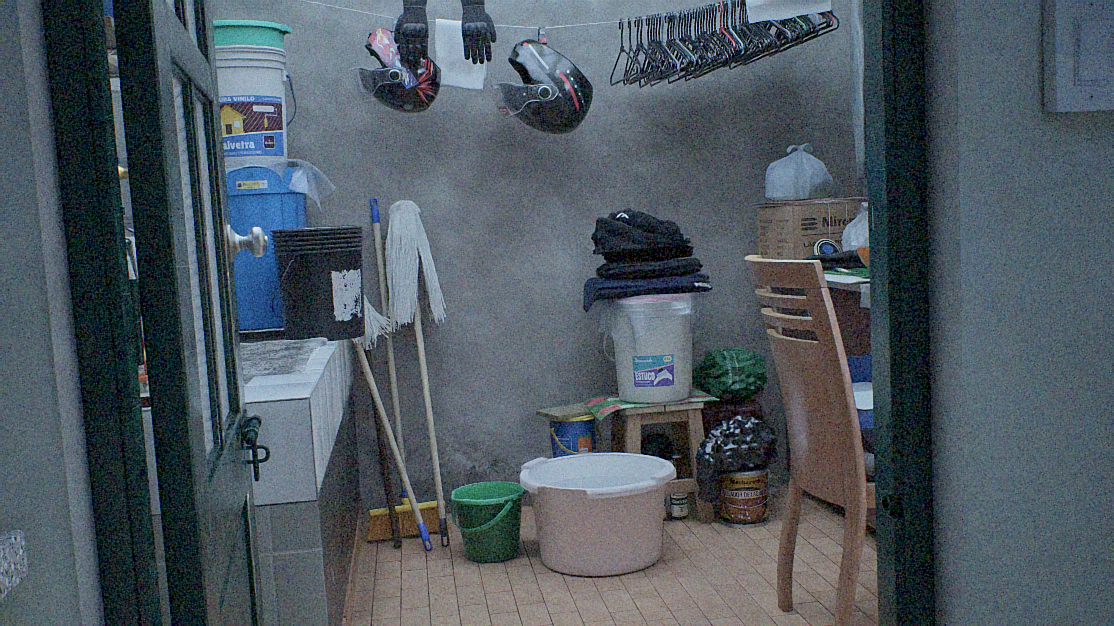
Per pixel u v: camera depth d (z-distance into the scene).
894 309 1.204
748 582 3.197
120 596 1.111
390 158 3.955
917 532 1.233
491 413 4.100
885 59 1.175
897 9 1.171
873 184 1.220
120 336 1.086
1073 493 1.187
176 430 1.191
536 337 4.096
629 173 4.089
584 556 3.300
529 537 3.752
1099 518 1.194
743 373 4.003
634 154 4.086
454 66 3.720
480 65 3.730
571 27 4.006
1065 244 1.156
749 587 3.156
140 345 1.168
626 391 3.819
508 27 3.973
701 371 4.043
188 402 1.194
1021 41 1.127
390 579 3.395
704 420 3.974
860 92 3.654
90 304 1.079
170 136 1.214
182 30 1.427
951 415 1.177
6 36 0.984
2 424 1.017
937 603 1.240
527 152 4.026
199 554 1.209
